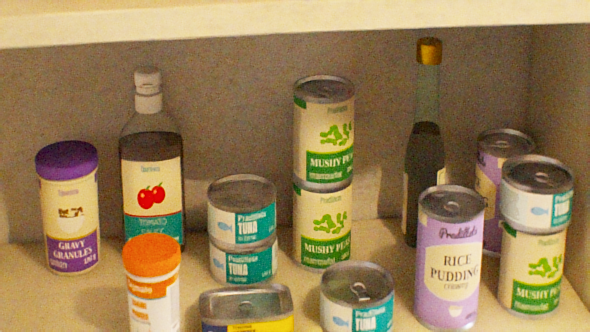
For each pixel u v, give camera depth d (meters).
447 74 1.229
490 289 1.115
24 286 1.120
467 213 1.018
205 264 1.166
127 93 1.180
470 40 1.220
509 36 1.224
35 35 0.863
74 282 1.129
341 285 1.046
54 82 1.166
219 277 1.125
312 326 1.052
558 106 1.145
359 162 1.247
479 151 1.165
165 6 0.875
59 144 1.152
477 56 1.227
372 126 1.236
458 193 1.058
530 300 1.052
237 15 0.883
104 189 1.213
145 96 1.118
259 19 0.887
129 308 0.991
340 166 1.115
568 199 1.024
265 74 1.198
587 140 1.064
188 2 0.885
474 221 1.007
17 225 1.212
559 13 0.923
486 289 1.115
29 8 0.875
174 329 0.995
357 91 1.220
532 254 1.037
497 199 1.156
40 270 1.152
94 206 1.135
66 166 1.098
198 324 1.055
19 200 1.202
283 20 0.890
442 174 1.166
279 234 1.231
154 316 0.976
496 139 1.185
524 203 1.020
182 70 1.182
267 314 1.022
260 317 1.009
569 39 1.104
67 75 1.166
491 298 1.098
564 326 1.046
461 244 1.008
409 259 1.175
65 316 1.067
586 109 1.064
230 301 1.044
